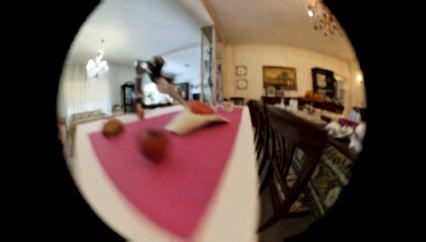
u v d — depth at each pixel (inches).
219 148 9.18
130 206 2.33
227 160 7.20
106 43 66.44
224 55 125.07
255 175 5.25
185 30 94.13
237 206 3.23
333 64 72.92
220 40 107.39
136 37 83.84
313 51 85.37
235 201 3.54
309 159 6.15
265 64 117.81
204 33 92.83
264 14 58.94
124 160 5.74
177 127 12.17
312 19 24.32
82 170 2.46
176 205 3.20
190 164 6.71
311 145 5.80
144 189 3.72
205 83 304.81
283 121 10.88
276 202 12.09
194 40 120.91
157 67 14.91
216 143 10.25
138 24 62.42
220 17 73.25
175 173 5.58
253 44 117.43
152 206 2.81
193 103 24.17
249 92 130.98
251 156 7.50
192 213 2.87
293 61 102.58
